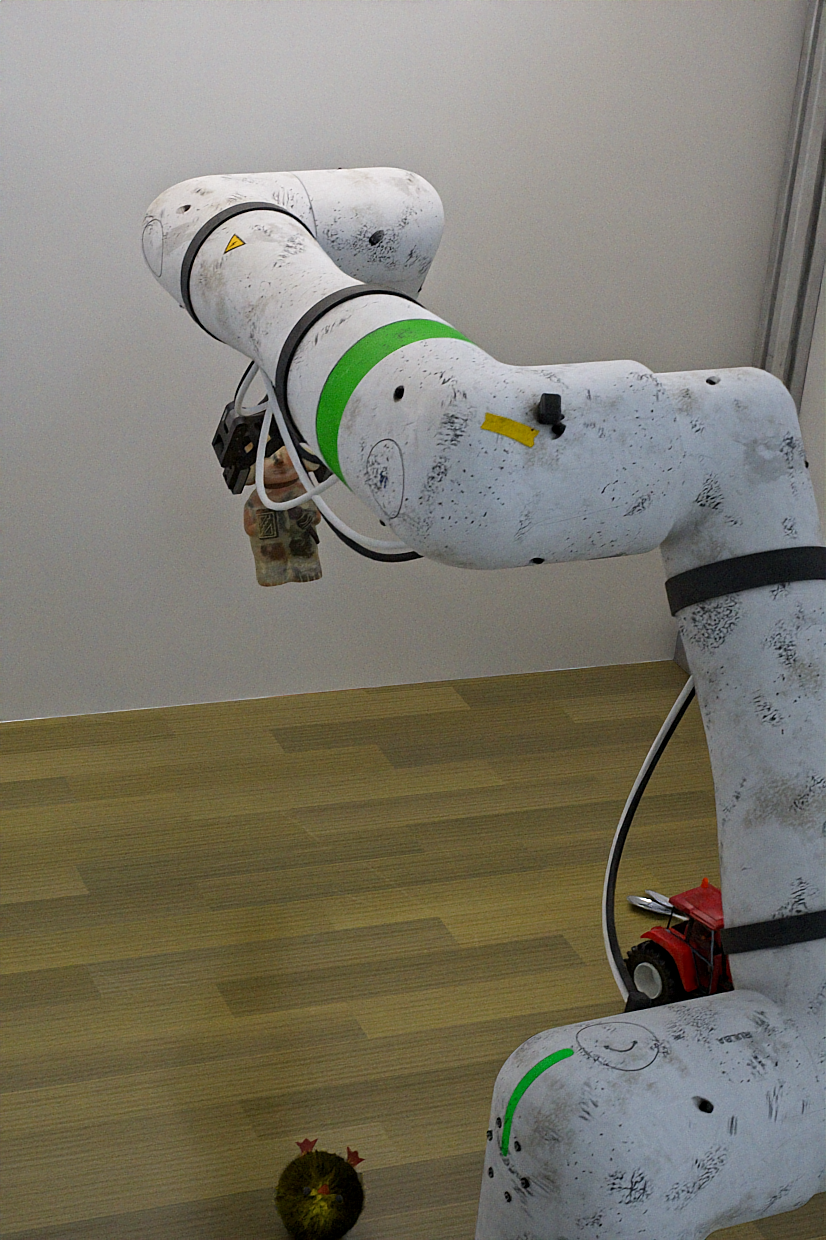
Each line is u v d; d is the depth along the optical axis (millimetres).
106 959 1883
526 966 1930
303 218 1791
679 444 1473
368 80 2105
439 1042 1821
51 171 2031
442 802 2168
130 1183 1633
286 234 1704
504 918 1994
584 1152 1351
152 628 2251
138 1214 1604
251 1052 1786
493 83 2151
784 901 1465
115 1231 1586
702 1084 1383
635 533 1485
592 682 2429
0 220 2032
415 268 1847
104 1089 1727
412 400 1451
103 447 2155
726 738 1505
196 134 2066
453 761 2243
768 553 1495
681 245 2294
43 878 1985
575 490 1443
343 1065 1782
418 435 1430
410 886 2028
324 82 2090
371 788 2180
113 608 2226
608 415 1457
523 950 1951
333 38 2076
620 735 2326
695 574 1510
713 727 1517
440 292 2218
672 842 2140
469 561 1452
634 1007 1472
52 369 2105
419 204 1835
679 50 2207
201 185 1782
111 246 2079
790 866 1467
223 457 2025
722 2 2203
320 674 2342
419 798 2171
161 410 2161
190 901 1973
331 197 1807
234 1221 1606
